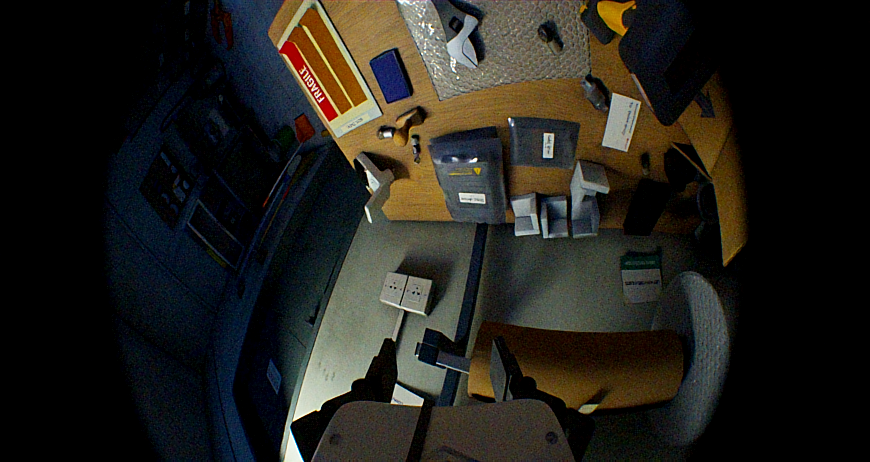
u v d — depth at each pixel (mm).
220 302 1688
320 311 732
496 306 480
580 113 257
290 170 1793
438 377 453
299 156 1845
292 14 252
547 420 52
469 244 602
